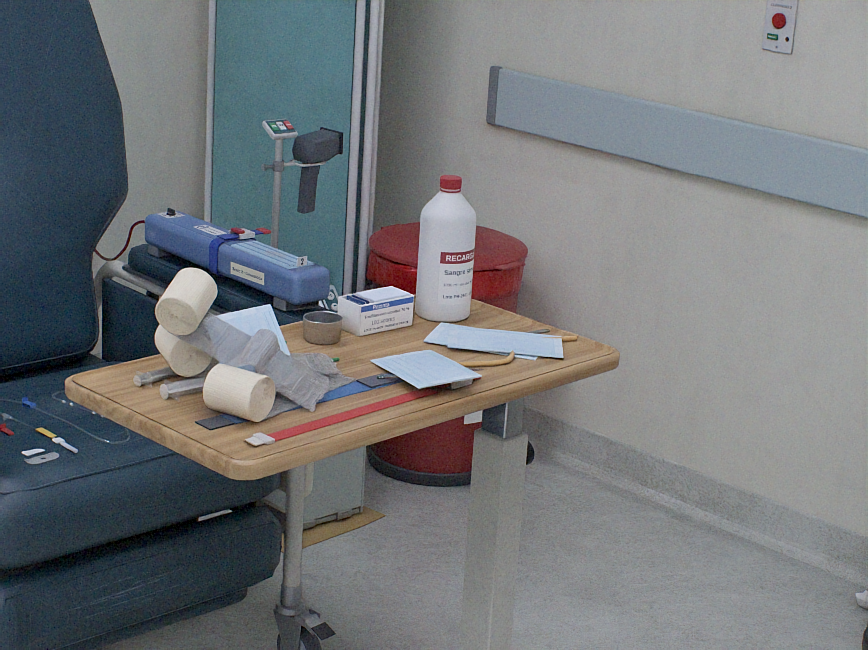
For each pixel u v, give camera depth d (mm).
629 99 4078
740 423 4051
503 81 4339
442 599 3683
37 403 3184
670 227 4092
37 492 2839
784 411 3960
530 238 4403
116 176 3552
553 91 4232
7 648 2866
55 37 3444
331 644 3471
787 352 3926
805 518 3967
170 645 3429
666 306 4141
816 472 3928
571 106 4202
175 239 3376
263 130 4499
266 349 2446
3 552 2816
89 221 3512
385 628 3547
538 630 3578
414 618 3595
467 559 2958
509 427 2860
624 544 3994
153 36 4556
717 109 3942
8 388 3297
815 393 3893
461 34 4445
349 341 2722
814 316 3860
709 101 3954
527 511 4135
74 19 3476
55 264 3453
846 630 3659
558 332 2818
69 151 3466
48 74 3433
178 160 4717
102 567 2965
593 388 4345
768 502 4030
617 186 4180
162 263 3417
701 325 4079
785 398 3952
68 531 2875
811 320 3867
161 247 3418
